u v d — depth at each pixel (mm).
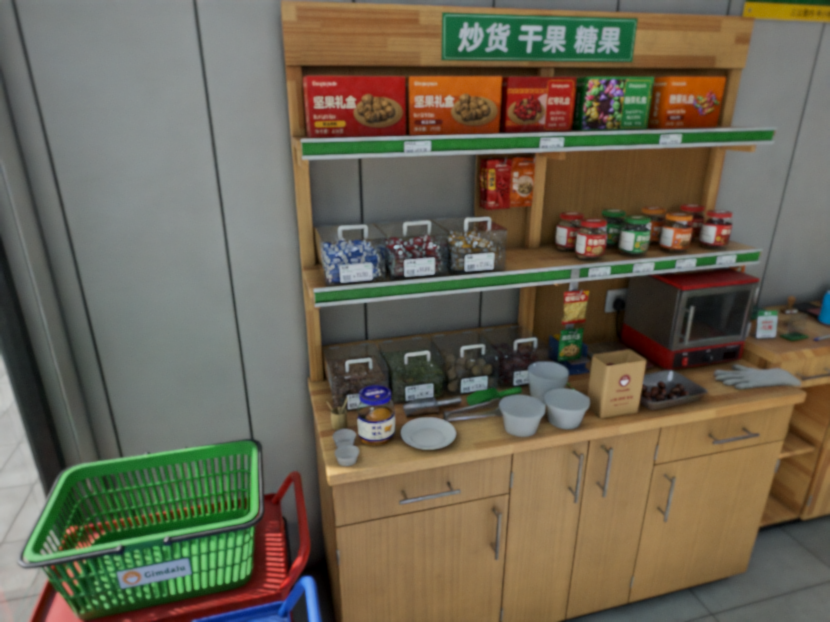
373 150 1418
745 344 1982
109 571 1150
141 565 1164
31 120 1406
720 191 2038
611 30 1646
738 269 2193
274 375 1831
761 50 1877
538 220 1817
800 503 2269
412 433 1521
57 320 1555
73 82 1401
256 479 1303
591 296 2017
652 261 1711
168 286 1640
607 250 1815
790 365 1927
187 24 1421
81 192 1493
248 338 1763
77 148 1454
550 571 1735
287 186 1628
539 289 1948
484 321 1970
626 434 1610
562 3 1649
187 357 1732
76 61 1387
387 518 1487
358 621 1594
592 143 1572
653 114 1717
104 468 1368
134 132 1476
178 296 1658
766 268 2232
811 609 1975
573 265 1643
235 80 1495
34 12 1331
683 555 1885
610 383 1553
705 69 1815
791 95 1972
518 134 1499
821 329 2062
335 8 1435
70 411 1579
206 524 1464
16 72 1363
